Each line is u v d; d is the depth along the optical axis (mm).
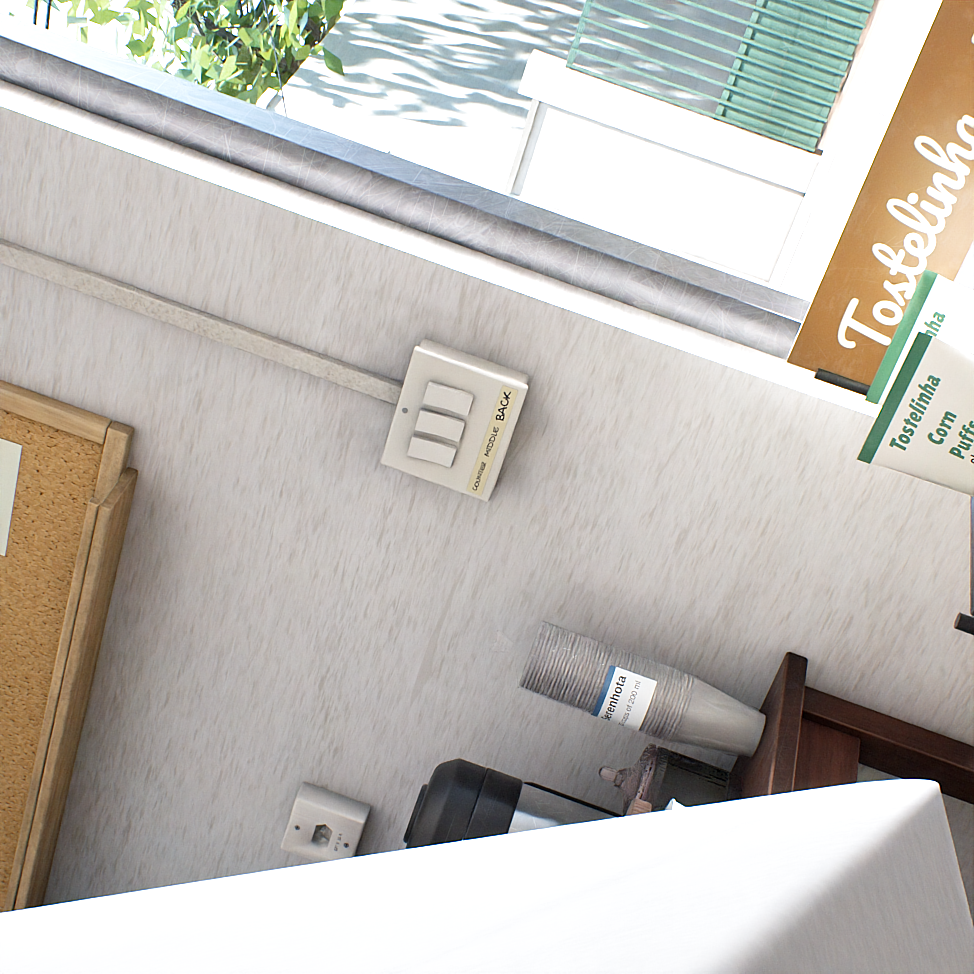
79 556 2103
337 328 1995
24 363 2095
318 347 2011
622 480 2017
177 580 2201
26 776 2384
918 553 1989
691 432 1972
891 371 1706
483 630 2150
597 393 1971
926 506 1960
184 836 2398
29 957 58
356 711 2244
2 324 2076
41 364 2091
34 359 2090
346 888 57
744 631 2080
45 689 2307
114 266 2012
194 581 2197
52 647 2272
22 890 2378
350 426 2051
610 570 2076
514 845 59
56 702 2216
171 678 2276
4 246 2013
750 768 2040
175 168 1942
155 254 1995
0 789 2403
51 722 2232
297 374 2032
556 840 58
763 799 57
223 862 2407
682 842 51
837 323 1844
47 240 2013
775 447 1961
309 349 2012
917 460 1621
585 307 1943
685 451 1984
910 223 1781
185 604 2216
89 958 54
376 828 2328
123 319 2042
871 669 2072
